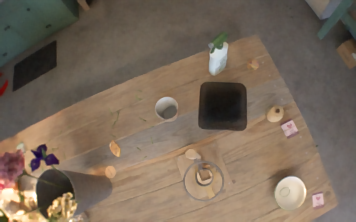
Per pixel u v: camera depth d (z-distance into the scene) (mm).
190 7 2208
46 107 1924
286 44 2009
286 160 817
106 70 2010
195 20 2143
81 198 534
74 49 2131
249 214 760
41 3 1717
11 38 1859
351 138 1679
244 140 853
